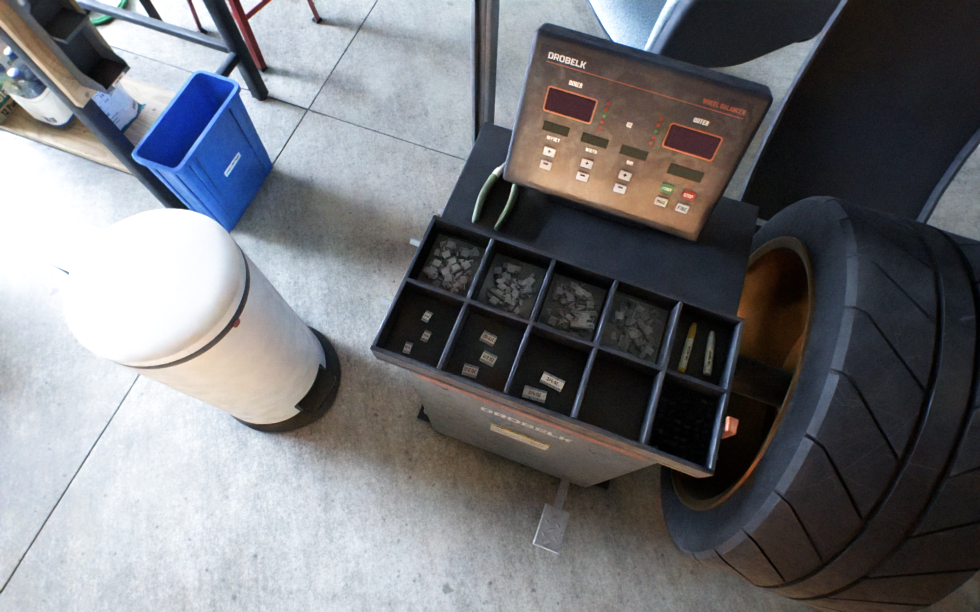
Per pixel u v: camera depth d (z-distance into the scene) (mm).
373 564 1520
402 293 859
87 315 1038
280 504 1572
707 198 787
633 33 1490
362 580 1504
